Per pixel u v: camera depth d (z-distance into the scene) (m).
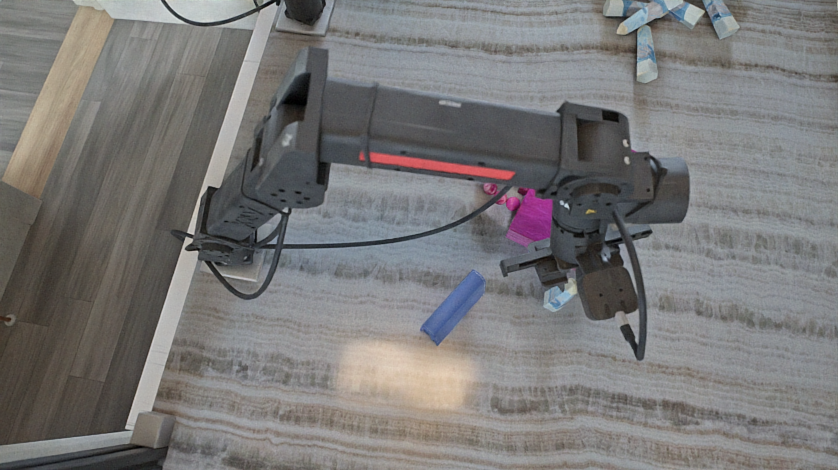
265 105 0.822
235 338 0.712
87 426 1.539
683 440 0.659
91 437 0.952
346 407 0.681
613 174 0.379
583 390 0.681
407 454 0.662
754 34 0.842
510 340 0.703
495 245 0.743
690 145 0.784
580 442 0.661
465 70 0.833
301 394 0.688
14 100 1.894
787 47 0.834
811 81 0.813
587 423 0.668
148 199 1.759
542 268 0.552
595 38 0.846
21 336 1.626
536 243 0.588
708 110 0.801
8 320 1.624
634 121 0.798
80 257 1.702
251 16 1.873
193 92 1.883
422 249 0.744
